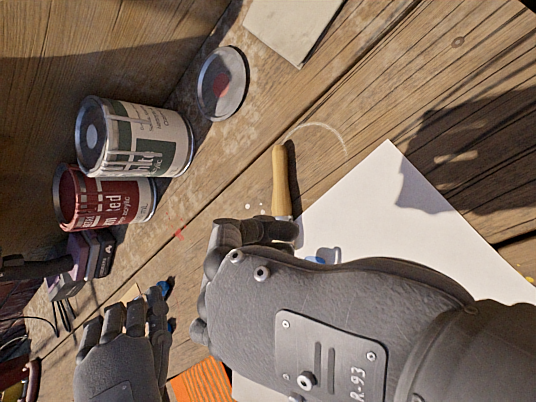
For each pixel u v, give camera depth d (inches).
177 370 21.12
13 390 51.45
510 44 9.22
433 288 3.94
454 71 9.99
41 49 14.34
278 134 14.65
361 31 11.80
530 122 8.98
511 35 9.22
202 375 18.73
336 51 12.48
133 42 15.62
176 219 20.21
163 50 16.73
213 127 17.40
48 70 15.19
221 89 16.67
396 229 11.36
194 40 17.00
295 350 4.60
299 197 14.00
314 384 4.54
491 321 3.28
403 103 11.00
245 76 15.33
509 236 9.39
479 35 9.61
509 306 3.48
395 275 4.16
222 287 5.32
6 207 22.81
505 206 9.37
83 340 12.74
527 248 9.15
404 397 3.47
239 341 5.26
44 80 15.54
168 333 13.42
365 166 11.95
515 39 9.17
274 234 7.94
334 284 4.40
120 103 16.12
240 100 15.64
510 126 9.21
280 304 4.69
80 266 24.76
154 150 16.75
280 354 4.77
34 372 39.18
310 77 13.30
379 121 11.56
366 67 11.76
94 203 18.40
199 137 18.23
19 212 23.88
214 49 16.97
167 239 21.05
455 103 10.01
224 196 17.19
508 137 9.25
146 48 16.21
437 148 10.41
